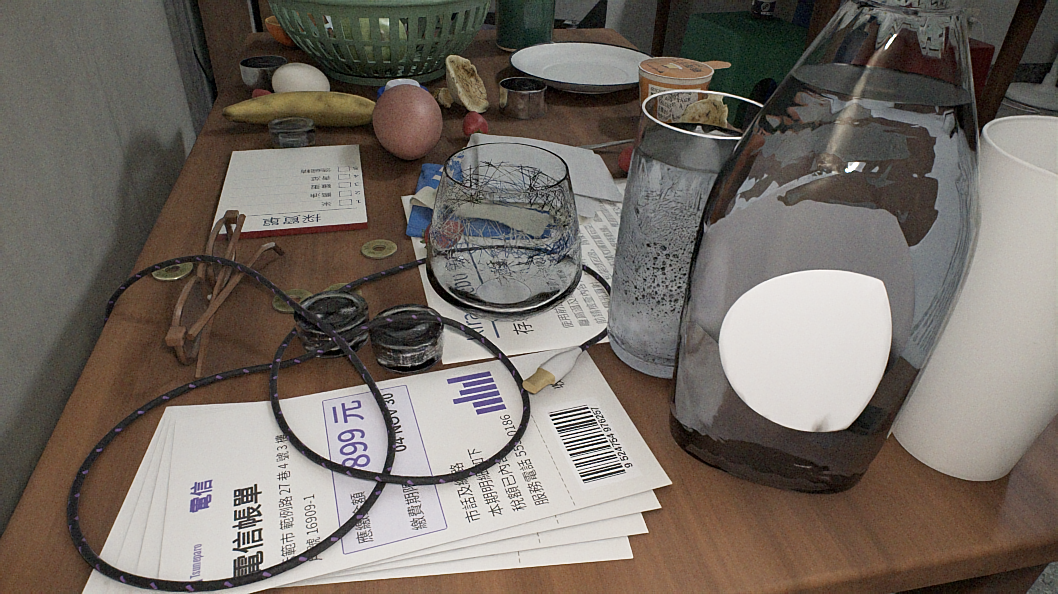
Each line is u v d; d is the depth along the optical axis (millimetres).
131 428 326
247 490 295
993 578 360
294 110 635
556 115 705
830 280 243
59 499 291
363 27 722
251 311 407
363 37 724
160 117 899
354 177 553
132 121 796
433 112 573
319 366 368
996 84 2023
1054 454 335
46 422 547
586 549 280
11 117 534
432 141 572
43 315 557
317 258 459
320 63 761
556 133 663
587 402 348
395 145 562
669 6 2782
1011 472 324
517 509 292
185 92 1026
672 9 2889
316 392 352
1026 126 290
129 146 780
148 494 294
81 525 281
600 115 710
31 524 281
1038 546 294
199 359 354
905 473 321
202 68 1968
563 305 424
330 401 342
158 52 914
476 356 380
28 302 536
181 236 476
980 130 2099
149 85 867
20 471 504
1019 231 253
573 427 334
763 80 3156
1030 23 1920
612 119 702
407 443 321
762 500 305
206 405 340
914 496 310
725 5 2925
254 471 304
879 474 320
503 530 284
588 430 332
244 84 725
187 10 1904
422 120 560
